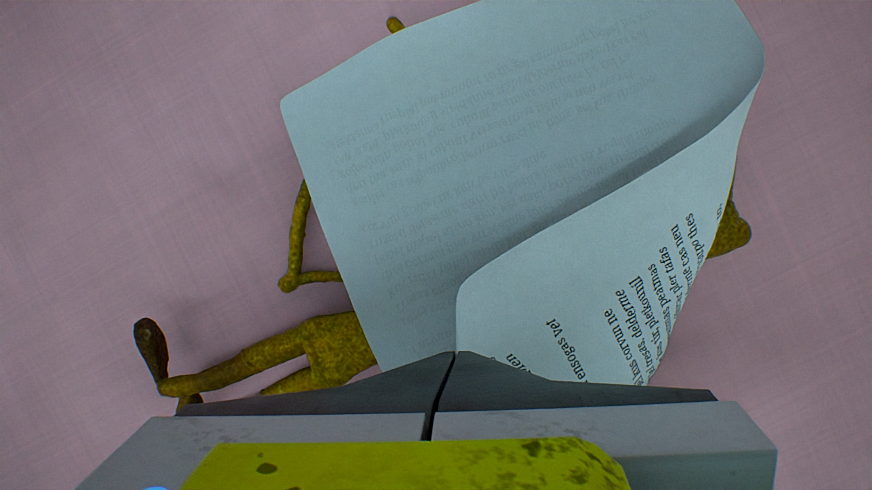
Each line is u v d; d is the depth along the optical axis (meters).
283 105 0.189
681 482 0.059
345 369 0.181
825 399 0.190
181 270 0.201
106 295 0.204
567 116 0.177
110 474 0.062
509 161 0.176
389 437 0.067
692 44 0.172
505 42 0.177
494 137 0.176
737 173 0.186
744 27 0.164
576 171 0.176
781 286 0.188
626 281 0.148
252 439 0.068
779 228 0.186
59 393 0.209
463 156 0.176
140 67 0.196
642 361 0.160
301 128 0.186
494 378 0.095
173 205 0.199
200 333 0.203
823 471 0.193
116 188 0.200
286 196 0.196
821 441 0.192
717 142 0.141
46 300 0.206
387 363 0.180
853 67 0.180
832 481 0.193
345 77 0.183
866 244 0.185
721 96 0.166
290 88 0.193
